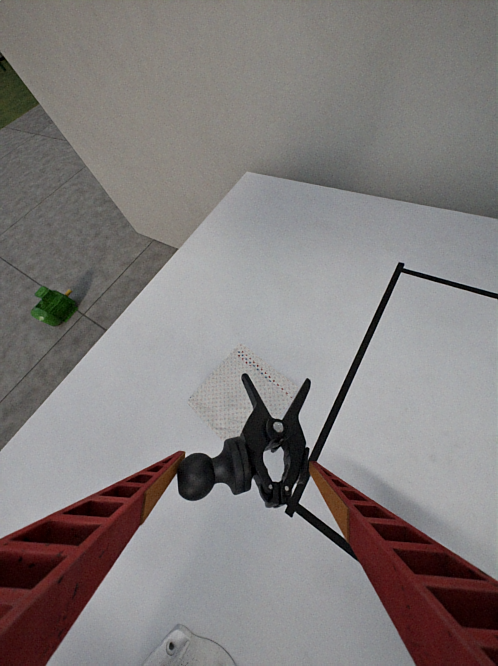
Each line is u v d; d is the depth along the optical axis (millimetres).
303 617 324
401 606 59
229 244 672
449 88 477
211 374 504
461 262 516
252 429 151
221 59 648
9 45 1041
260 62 607
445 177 598
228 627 333
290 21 519
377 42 478
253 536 372
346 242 598
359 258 570
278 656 313
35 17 856
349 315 509
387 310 498
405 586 58
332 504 105
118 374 548
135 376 537
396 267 540
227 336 540
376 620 311
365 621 313
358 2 451
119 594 371
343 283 547
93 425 503
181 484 120
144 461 452
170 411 486
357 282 541
